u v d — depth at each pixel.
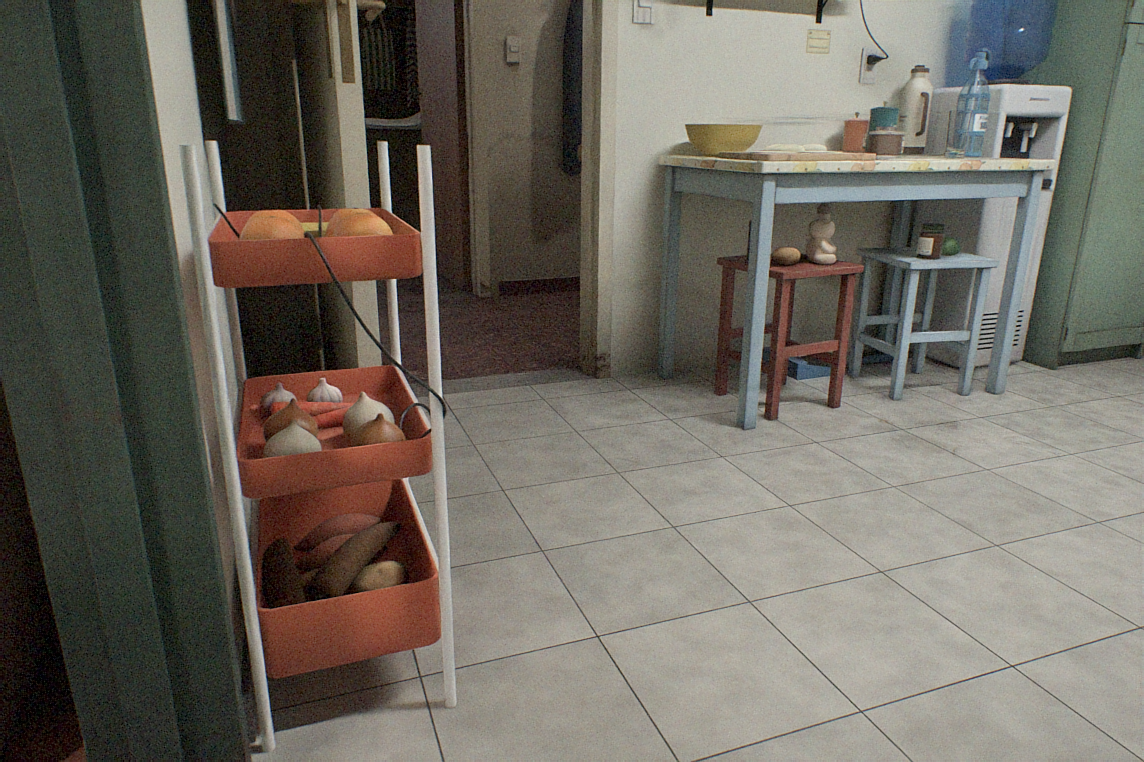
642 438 2.174
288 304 2.276
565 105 3.833
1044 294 2.841
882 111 2.664
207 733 0.944
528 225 4.011
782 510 1.763
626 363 2.730
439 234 4.547
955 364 2.816
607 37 2.374
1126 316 2.876
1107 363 2.933
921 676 1.225
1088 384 2.681
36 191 0.717
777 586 1.466
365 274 0.945
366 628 1.083
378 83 4.865
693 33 2.474
